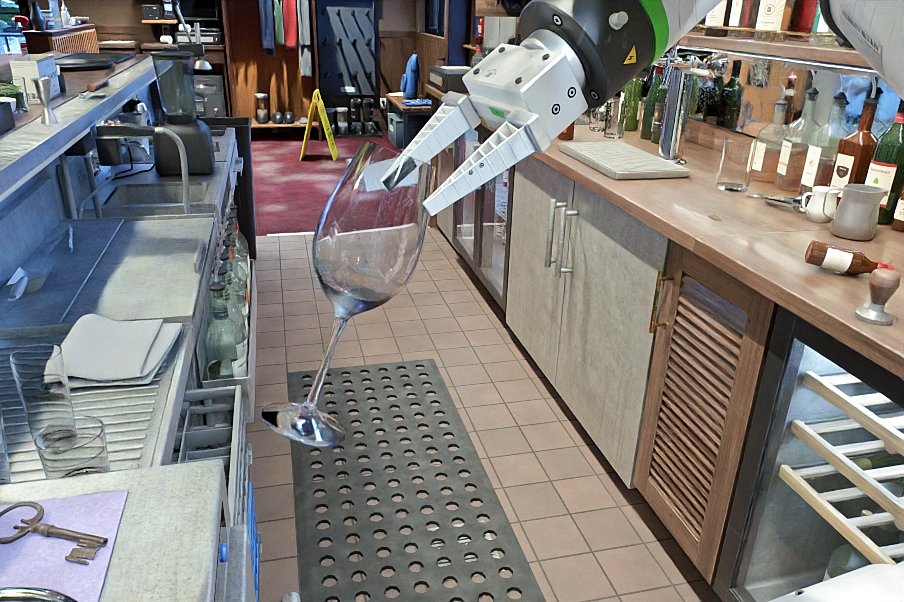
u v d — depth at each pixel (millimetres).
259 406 2564
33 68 2045
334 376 2761
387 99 7782
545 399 2660
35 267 1683
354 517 2021
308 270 3841
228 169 2888
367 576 1814
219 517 789
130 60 3460
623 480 2103
